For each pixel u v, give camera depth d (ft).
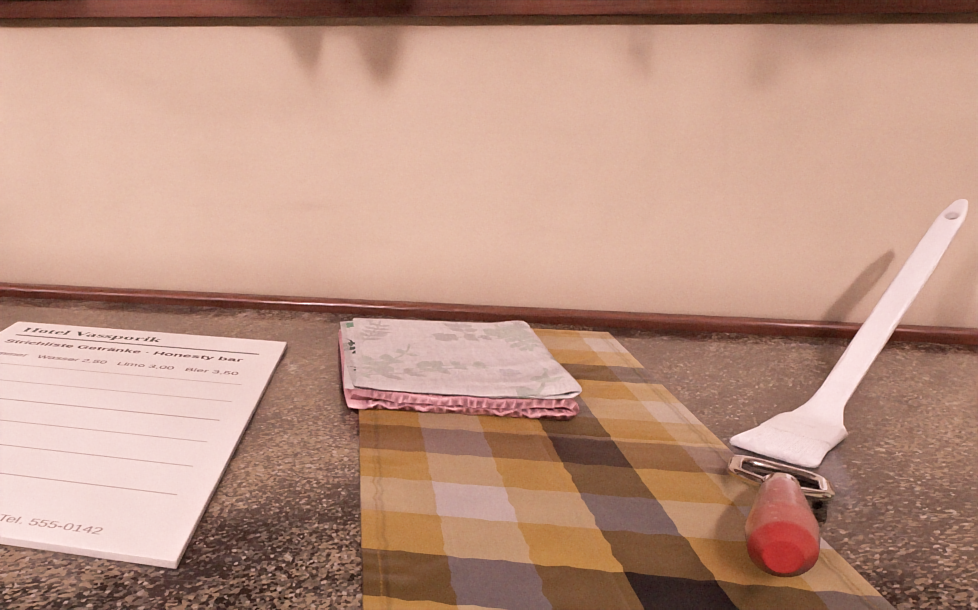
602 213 2.013
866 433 1.432
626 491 1.213
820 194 1.916
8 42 2.095
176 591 0.970
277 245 2.181
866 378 1.706
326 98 2.018
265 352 1.803
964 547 1.075
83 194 2.217
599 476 1.260
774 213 1.948
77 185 2.210
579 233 2.040
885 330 1.513
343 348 1.721
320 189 2.106
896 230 1.918
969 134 1.820
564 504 1.173
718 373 1.730
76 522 1.095
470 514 1.145
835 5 1.738
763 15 1.798
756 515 0.980
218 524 1.119
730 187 1.942
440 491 1.209
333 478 1.253
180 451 1.311
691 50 1.847
